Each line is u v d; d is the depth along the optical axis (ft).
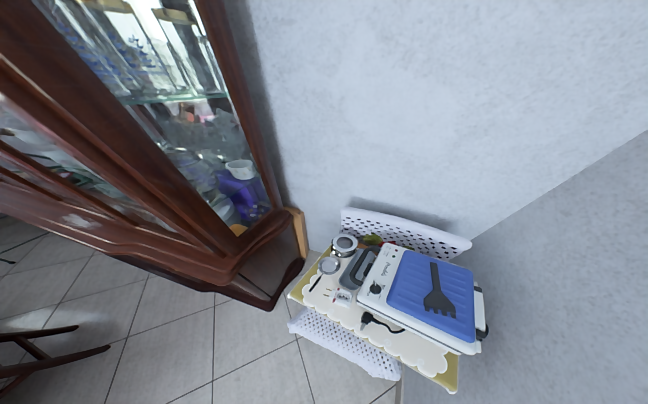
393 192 2.208
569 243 1.306
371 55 1.254
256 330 3.352
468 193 1.894
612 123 1.156
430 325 1.202
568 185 1.469
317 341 2.317
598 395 0.924
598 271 1.101
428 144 1.619
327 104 1.612
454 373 1.263
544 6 0.903
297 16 1.212
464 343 1.114
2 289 3.655
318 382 2.839
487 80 1.176
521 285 1.534
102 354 2.950
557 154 1.380
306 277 1.780
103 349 2.937
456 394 1.751
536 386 1.181
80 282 3.863
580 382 1.001
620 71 0.988
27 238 4.688
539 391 1.156
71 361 2.599
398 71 1.278
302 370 2.942
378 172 2.037
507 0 0.921
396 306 1.265
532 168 1.512
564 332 1.147
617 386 0.879
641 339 0.863
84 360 2.879
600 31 0.910
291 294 1.642
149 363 2.897
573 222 1.333
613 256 1.062
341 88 1.476
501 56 1.076
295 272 4.251
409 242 2.121
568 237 1.327
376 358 2.122
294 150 2.160
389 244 1.827
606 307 1.012
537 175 1.544
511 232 1.845
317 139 1.937
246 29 1.356
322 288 1.701
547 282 1.349
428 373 1.256
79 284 3.828
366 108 1.538
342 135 1.809
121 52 0.956
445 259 1.978
